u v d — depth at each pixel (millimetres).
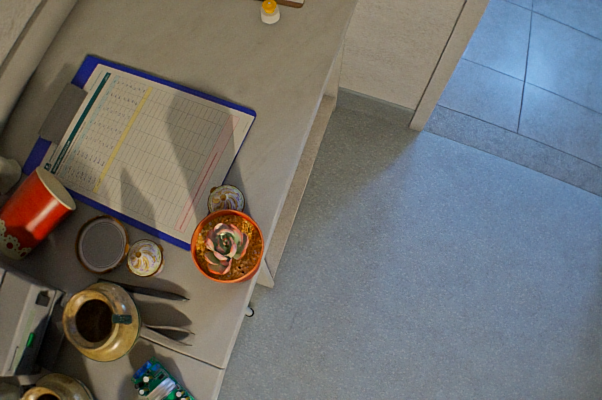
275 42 747
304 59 738
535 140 1636
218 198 623
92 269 652
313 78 729
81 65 739
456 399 1406
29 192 593
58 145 699
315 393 1417
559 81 1704
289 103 717
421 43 1199
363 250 1532
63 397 525
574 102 1682
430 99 1423
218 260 578
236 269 580
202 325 633
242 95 721
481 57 1725
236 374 1432
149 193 677
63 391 541
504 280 1503
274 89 724
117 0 778
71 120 710
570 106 1675
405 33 1184
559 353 1436
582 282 1497
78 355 620
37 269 651
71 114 710
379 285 1503
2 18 632
